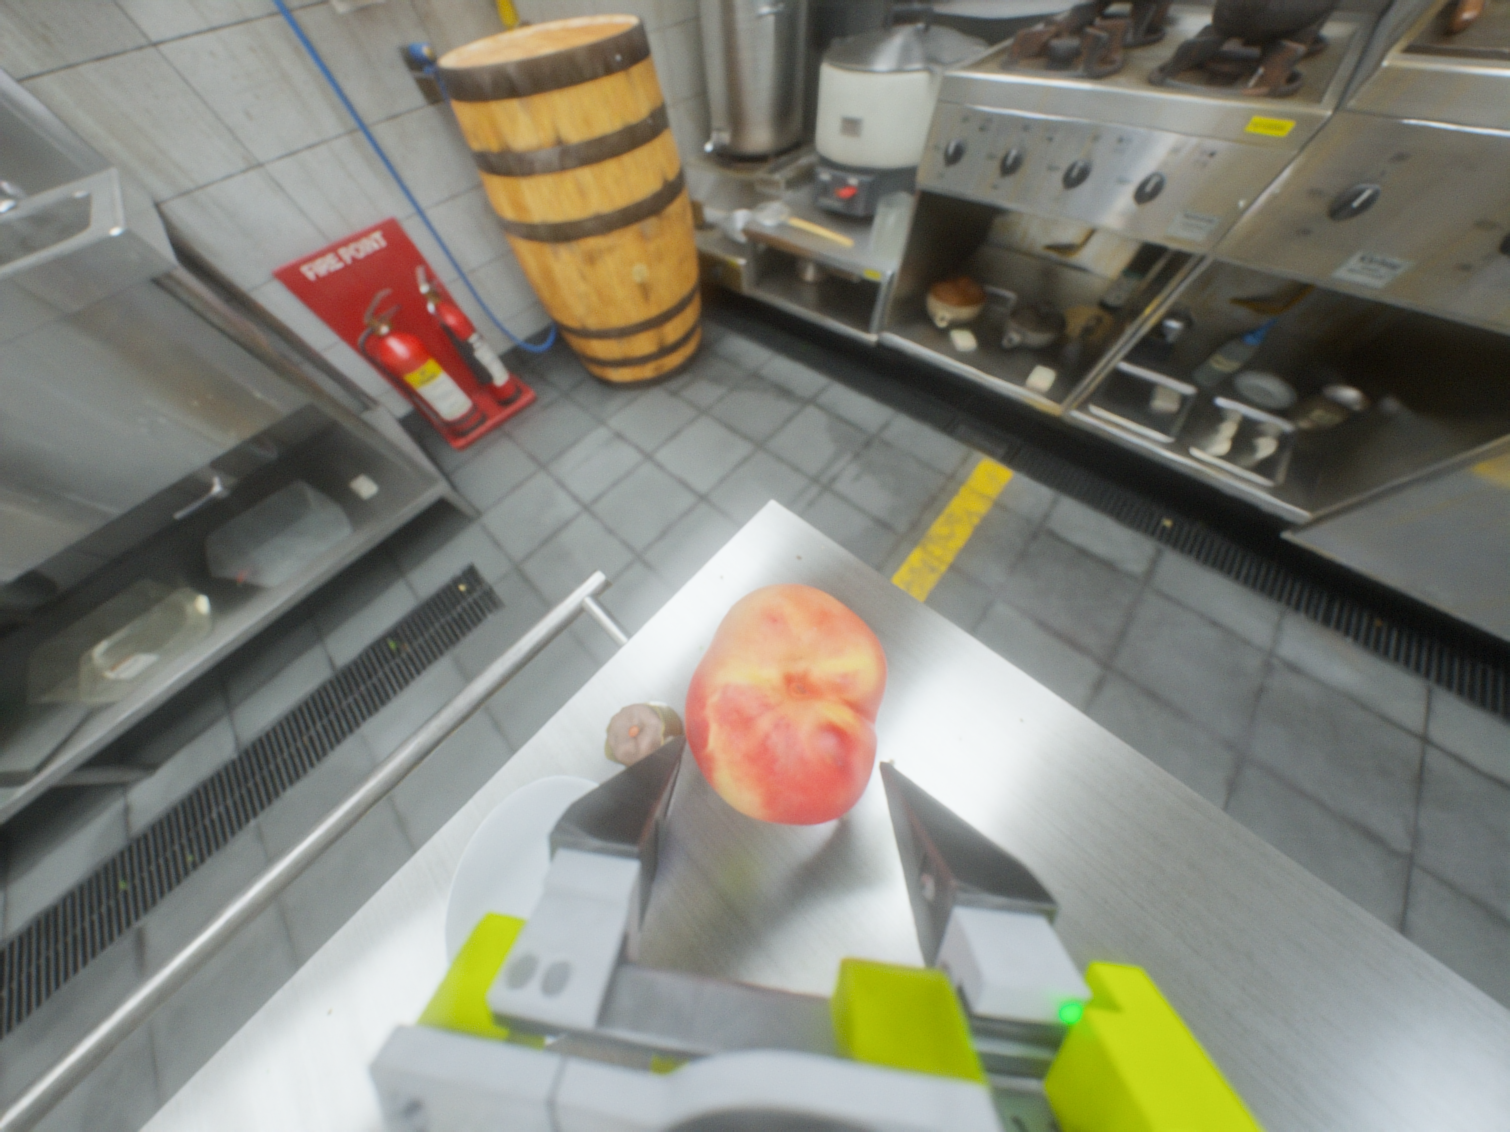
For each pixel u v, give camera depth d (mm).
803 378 1484
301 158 941
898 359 1493
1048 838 159
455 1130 65
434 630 1104
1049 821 161
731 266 1486
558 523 1248
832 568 229
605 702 203
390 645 1090
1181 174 630
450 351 1433
